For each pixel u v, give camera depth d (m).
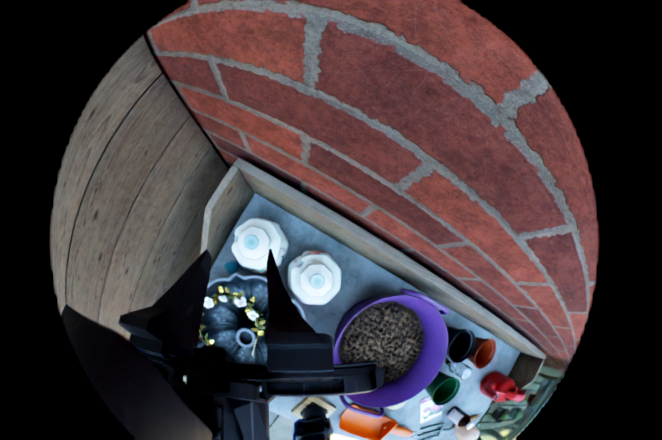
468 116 0.098
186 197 0.436
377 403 0.403
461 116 0.102
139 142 0.228
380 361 0.467
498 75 0.060
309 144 0.240
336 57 0.109
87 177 0.153
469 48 0.057
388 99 0.124
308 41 0.103
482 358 0.508
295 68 0.133
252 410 0.076
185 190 0.419
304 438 0.336
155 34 0.095
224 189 0.370
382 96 0.124
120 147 0.195
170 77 0.203
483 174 0.132
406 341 0.482
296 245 0.534
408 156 0.169
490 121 0.090
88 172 0.151
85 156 0.131
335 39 0.094
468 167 0.136
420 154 0.158
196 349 0.089
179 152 0.334
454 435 0.529
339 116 0.168
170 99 0.234
